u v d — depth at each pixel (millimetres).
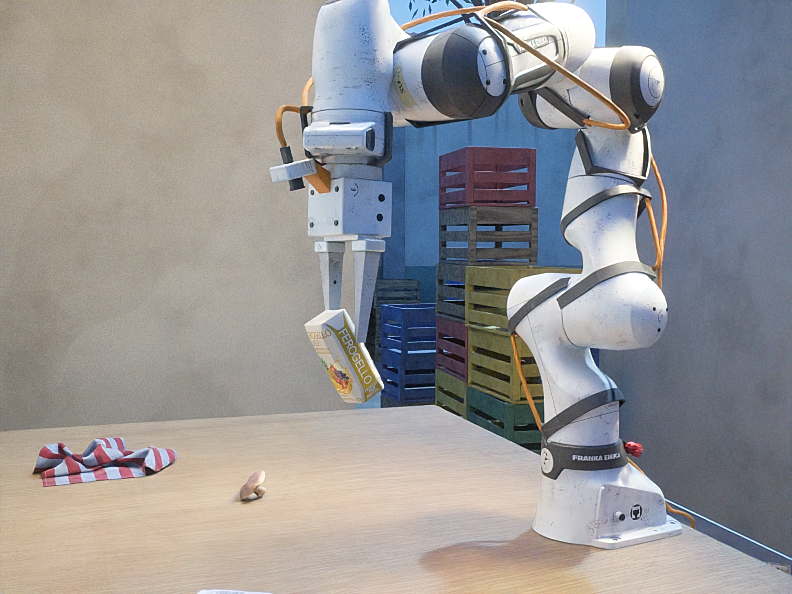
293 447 1883
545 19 1110
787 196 3602
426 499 1508
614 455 1301
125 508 1451
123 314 2852
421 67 951
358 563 1208
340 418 2191
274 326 3001
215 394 2955
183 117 2871
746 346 3850
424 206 9932
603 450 1293
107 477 1635
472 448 1880
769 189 3701
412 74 963
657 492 1337
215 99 2898
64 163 2772
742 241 3865
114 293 2840
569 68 1202
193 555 1236
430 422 2147
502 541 1299
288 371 3024
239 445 1899
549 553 1250
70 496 1518
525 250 4453
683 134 4254
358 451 1849
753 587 1130
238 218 2943
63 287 2793
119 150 2819
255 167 2950
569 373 1312
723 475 4010
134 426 2088
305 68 2980
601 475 1294
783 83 3615
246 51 2918
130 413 2877
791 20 3568
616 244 1285
